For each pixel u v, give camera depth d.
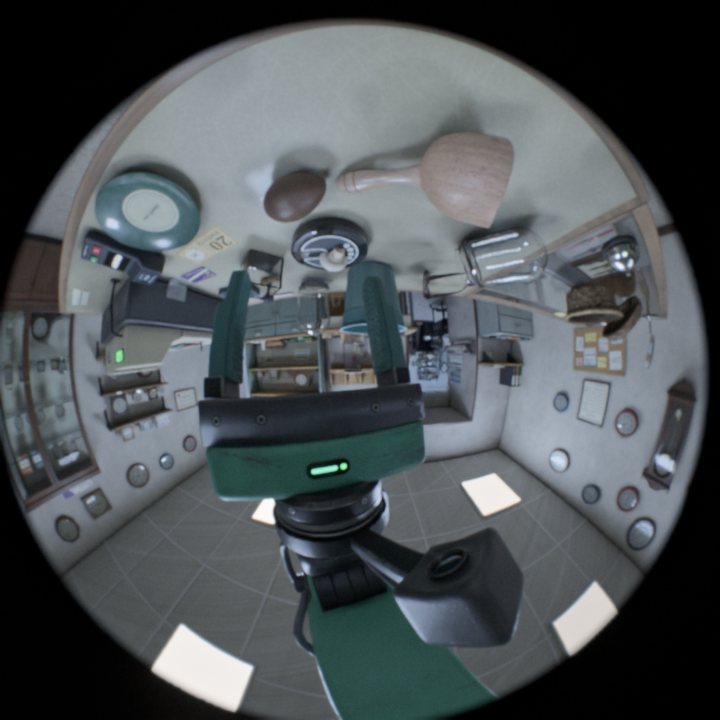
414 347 5.254
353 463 0.068
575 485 0.544
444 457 2.160
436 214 0.159
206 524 0.884
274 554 0.815
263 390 2.193
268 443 0.059
